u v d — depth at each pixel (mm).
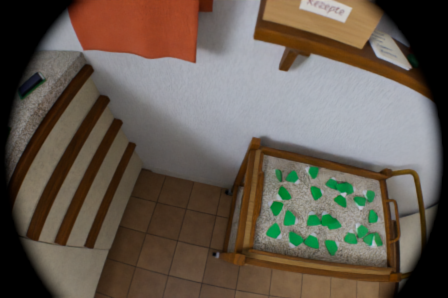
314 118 597
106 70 576
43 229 519
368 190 659
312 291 1072
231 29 405
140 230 1147
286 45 273
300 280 1097
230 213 1001
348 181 676
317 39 264
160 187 1280
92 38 385
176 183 1302
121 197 1028
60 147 549
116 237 1112
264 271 1107
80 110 602
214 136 801
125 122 837
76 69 517
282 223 588
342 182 672
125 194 1069
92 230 782
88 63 558
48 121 452
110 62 544
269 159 686
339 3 223
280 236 564
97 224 795
